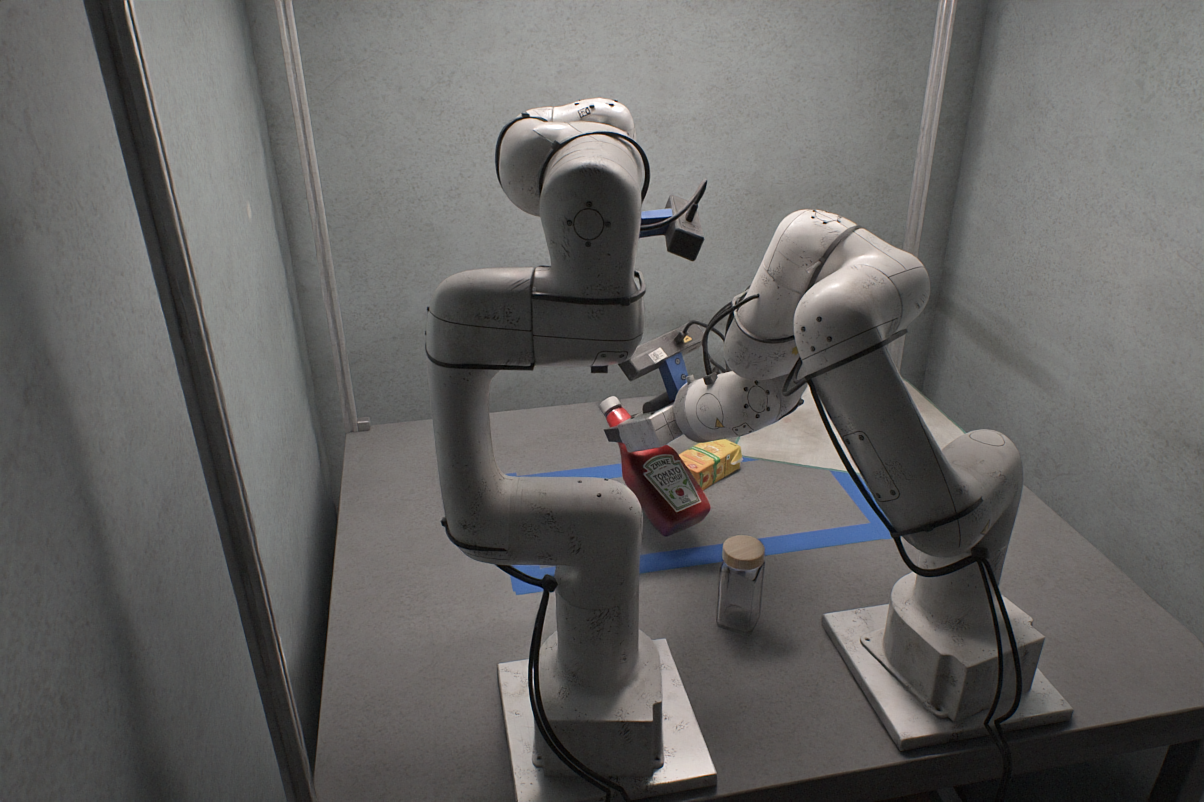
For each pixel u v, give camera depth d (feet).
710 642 3.458
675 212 3.000
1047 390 4.799
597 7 4.561
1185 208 3.810
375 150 4.661
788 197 5.231
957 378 5.621
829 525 4.117
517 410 5.136
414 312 5.098
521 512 2.591
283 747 2.410
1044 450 4.874
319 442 5.167
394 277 4.984
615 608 2.715
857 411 2.614
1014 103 4.819
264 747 3.063
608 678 2.833
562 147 2.458
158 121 1.706
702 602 3.662
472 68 4.575
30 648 1.500
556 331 2.285
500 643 3.469
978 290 5.310
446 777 2.926
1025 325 4.921
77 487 1.757
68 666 1.635
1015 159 4.859
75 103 1.960
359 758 2.998
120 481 1.990
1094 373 4.441
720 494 4.352
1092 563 3.848
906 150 5.244
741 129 4.993
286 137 4.548
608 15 4.588
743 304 3.130
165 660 2.160
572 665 2.839
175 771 2.147
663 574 3.823
